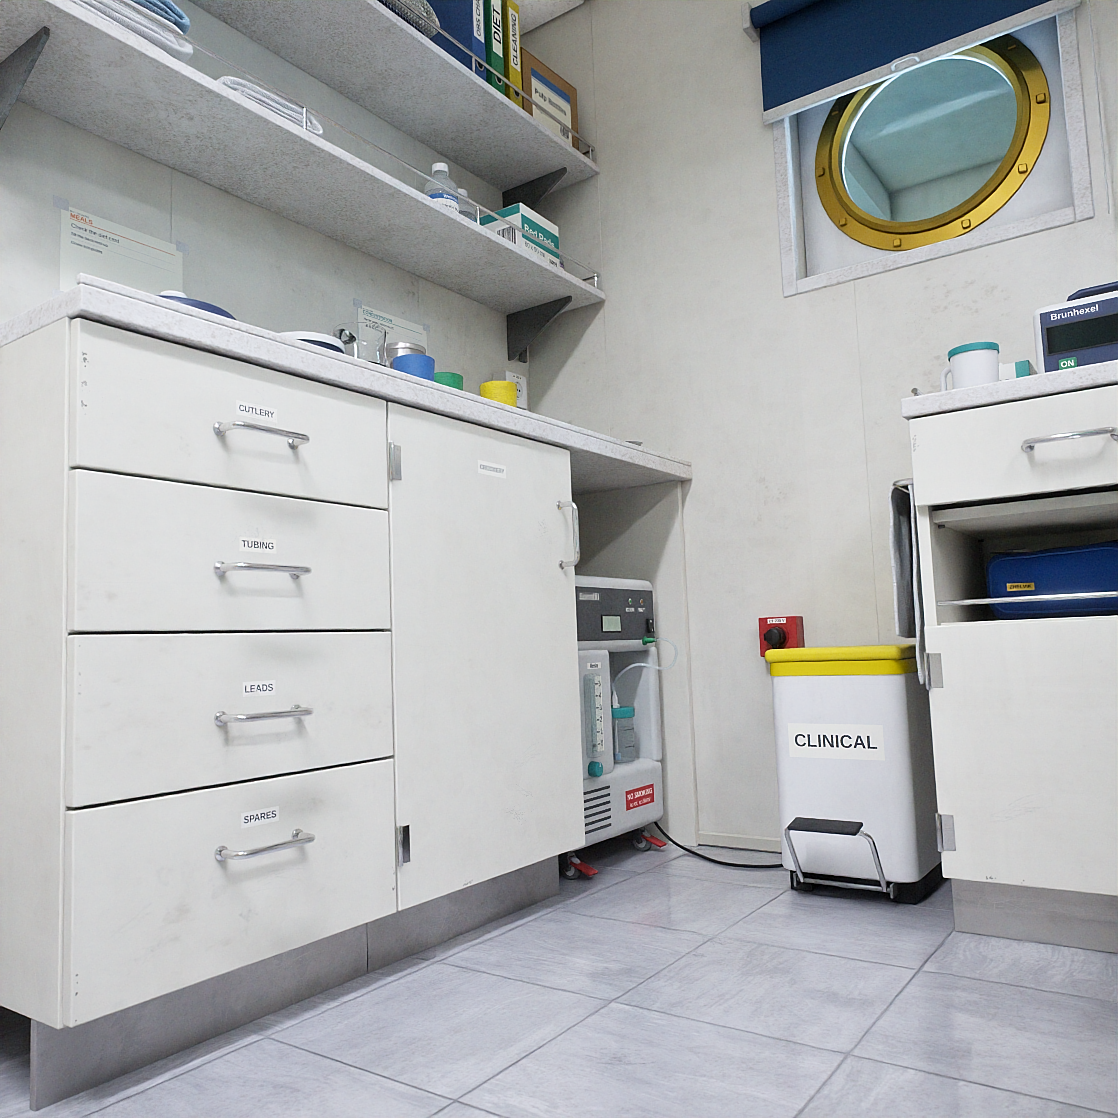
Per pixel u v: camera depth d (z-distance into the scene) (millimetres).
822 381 1970
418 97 1979
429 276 2111
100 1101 962
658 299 2217
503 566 1548
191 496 1079
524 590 1590
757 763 2009
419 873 1328
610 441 1847
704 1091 936
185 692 1051
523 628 1578
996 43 1876
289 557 1187
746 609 2043
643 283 2244
